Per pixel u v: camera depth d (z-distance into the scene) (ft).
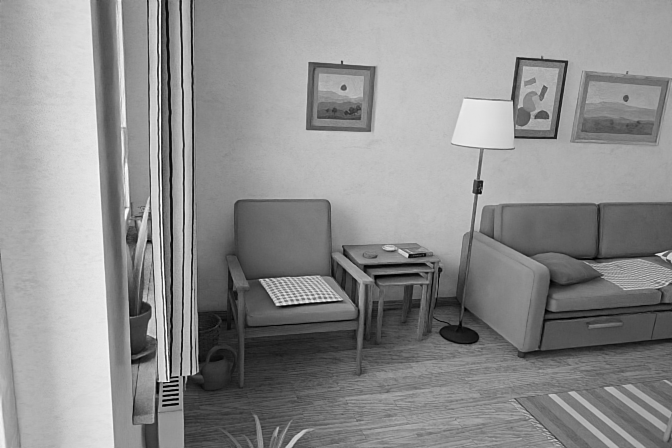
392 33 11.348
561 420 8.906
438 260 11.454
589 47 12.748
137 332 4.596
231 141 10.989
